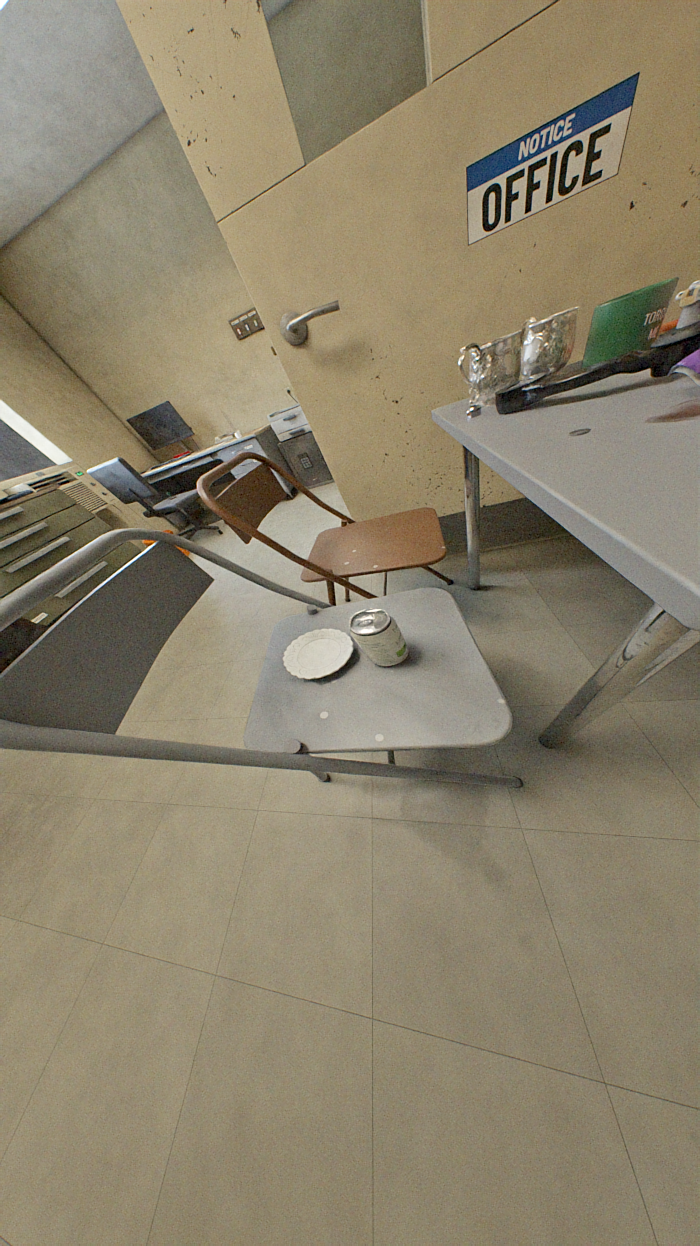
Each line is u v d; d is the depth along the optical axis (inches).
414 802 25.18
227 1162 15.40
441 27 16.12
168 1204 15.02
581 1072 14.41
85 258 79.91
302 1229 13.61
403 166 19.70
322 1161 14.67
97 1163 16.53
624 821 20.52
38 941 25.74
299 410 95.42
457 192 20.46
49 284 84.37
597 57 16.60
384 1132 14.75
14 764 44.66
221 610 62.35
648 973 15.88
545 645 32.84
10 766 44.59
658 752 22.81
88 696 11.46
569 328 18.35
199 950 22.09
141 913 25.02
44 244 78.13
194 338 93.17
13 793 40.14
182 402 108.75
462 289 24.32
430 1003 17.24
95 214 73.68
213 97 18.00
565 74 17.02
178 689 46.50
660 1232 11.59
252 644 49.70
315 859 24.22
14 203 68.86
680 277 23.29
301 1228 13.63
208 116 18.52
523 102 17.74
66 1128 17.76
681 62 16.62
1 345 83.52
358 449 35.87
